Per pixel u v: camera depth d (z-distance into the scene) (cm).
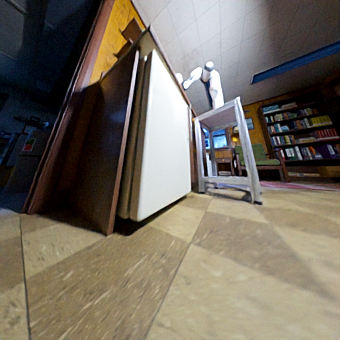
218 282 15.3
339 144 168.8
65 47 140.4
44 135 92.1
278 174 202.0
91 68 65.1
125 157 35.8
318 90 194.8
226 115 88.2
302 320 11.4
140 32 91.8
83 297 13.5
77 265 18.0
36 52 160.9
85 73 61.7
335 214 40.0
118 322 11.2
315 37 141.9
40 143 89.5
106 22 79.3
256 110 269.7
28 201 41.6
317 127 185.1
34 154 86.1
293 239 25.1
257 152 222.4
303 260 19.2
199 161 82.0
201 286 14.8
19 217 36.6
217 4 114.2
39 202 41.0
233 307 12.5
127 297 13.5
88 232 27.8
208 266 17.9
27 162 82.9
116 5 92.5
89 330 10.7
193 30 135.3
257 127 259.4
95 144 45.8
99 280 15.6
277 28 133.1
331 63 175.8
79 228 29.7
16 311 12.1
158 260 19.1
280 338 10.2
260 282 15.3
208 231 28.4
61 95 252.0
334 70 187.9
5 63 177.5
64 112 51.9
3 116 212.1
